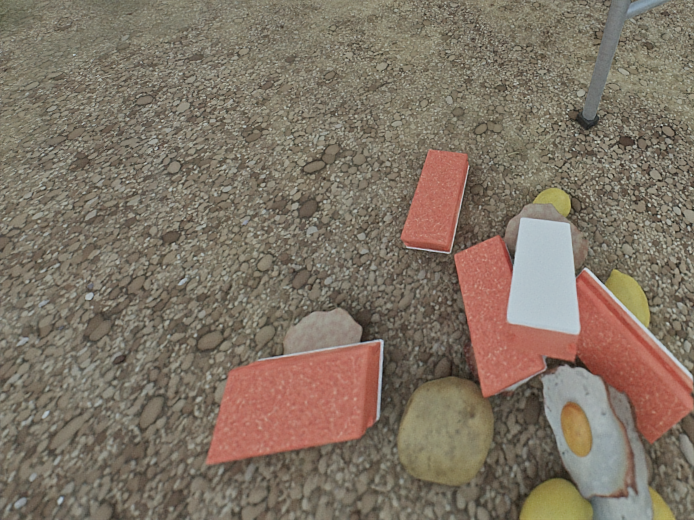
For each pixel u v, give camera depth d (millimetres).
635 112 648
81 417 330
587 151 579
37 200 478
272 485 305
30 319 382
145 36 747
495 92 670
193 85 648
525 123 617
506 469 318
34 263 422
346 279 425
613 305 365
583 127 613
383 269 435
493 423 313
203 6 839
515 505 303
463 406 304
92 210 472
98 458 312
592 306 351
